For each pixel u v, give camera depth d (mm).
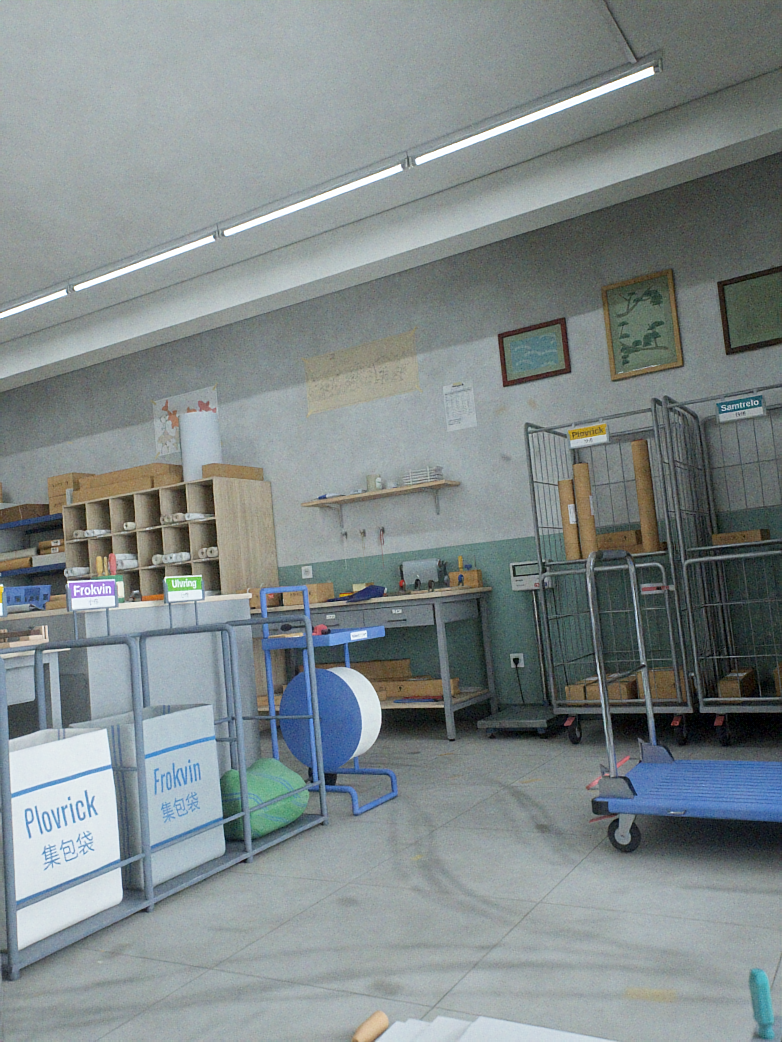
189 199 4549
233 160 4197
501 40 3481
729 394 4057
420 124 4034
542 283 5329
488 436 5487
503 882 2508
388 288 5879
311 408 6179
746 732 4346
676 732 4136
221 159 4178
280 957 2137
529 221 4586
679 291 4920
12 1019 1963
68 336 6191
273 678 6106
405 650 5754
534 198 4449
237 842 3068
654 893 2323
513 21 3374
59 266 5251
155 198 4506
